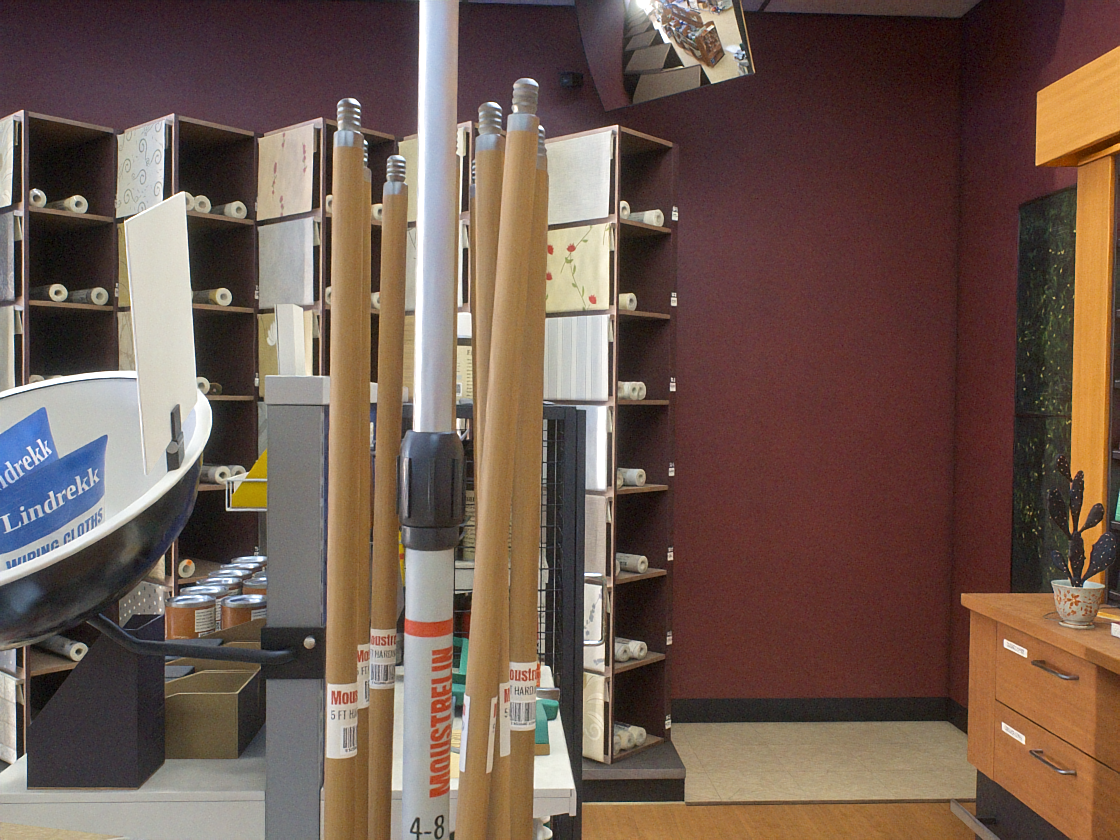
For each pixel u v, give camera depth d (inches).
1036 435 149.60
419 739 26.56
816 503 177.02
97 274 148.23
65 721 49.11
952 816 137.73
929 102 176.20
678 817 136.48
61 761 49.16
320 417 48.93
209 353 154.07
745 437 176.04
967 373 173.28
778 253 175.48
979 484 168.64
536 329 34.80
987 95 167.06
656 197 151.17
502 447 30.12
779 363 176.01
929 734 171.72
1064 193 142.78
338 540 31.65
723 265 175.02
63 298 140.88
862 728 174.52
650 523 152.67
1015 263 157.59
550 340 147.04
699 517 175.98
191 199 139.54
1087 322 122.71
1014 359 157.64
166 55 169.04
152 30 168.81
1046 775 108.17
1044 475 147.33
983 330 167.73
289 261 141.13
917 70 175.93
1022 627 111.06
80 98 168.48
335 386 31.88
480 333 32.25
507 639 32.09
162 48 168.98
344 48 170.58
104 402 50.80
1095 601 105.93
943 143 176.53
